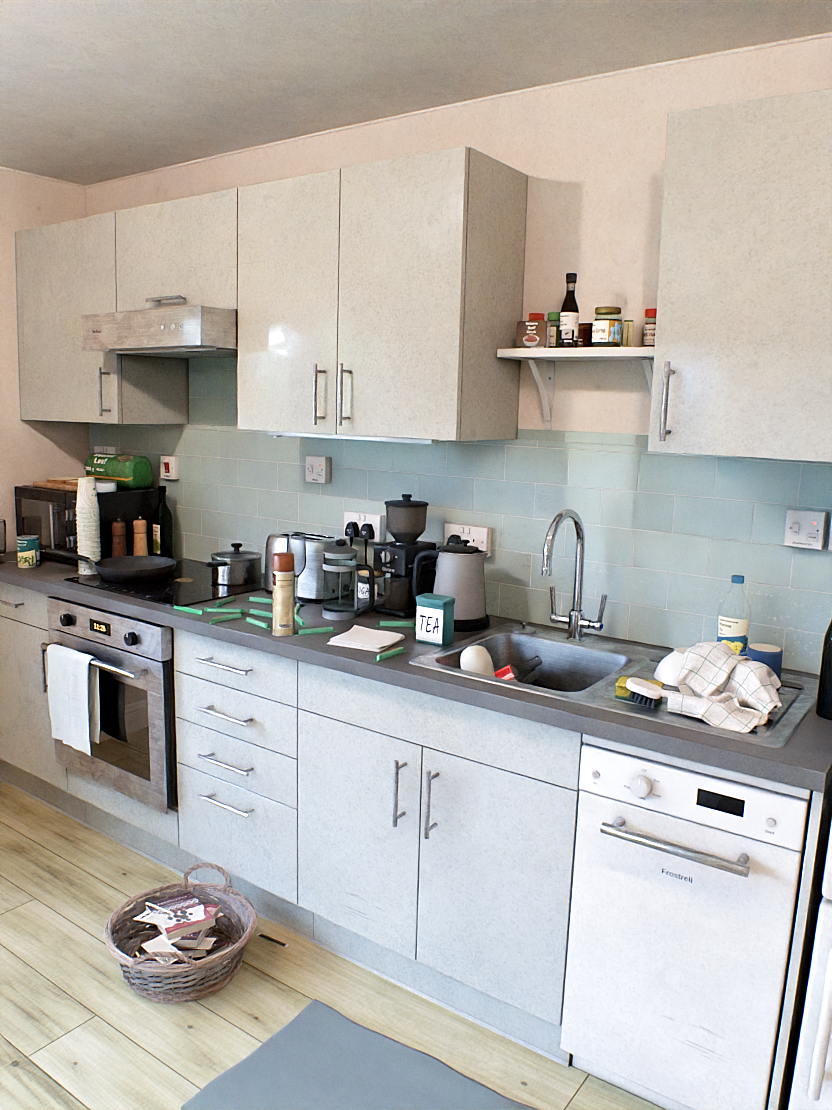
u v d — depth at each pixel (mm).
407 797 2062
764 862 1565
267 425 2547
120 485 3238
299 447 2904
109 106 2476
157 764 2562
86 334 2786
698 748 1586
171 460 3261
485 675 1958
